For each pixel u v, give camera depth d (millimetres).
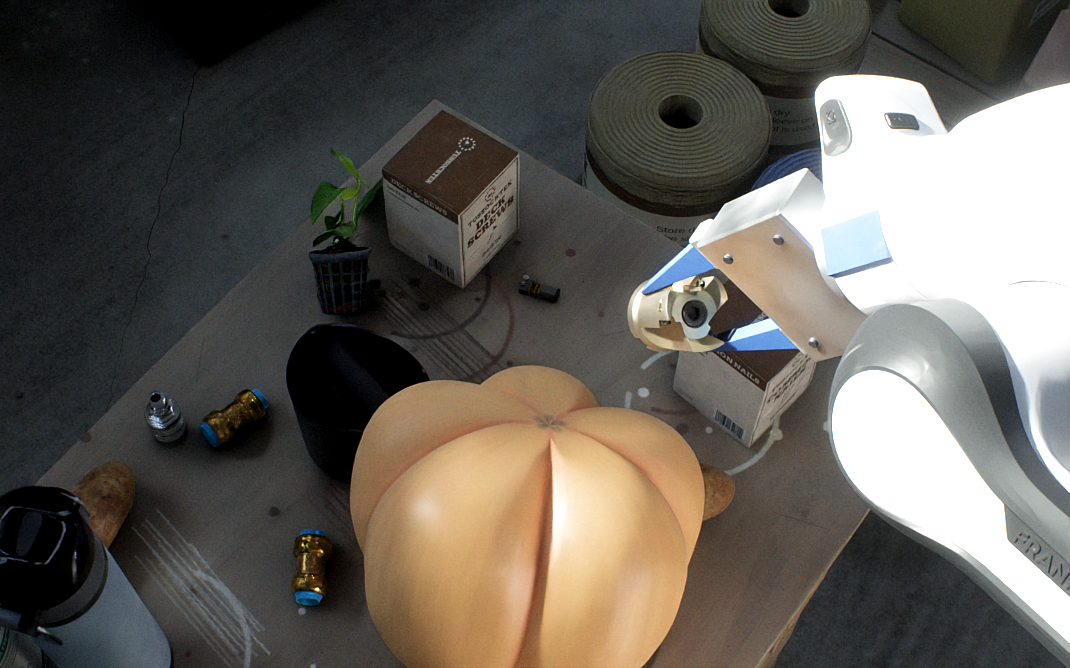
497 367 1205
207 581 1098
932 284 661
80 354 2061
